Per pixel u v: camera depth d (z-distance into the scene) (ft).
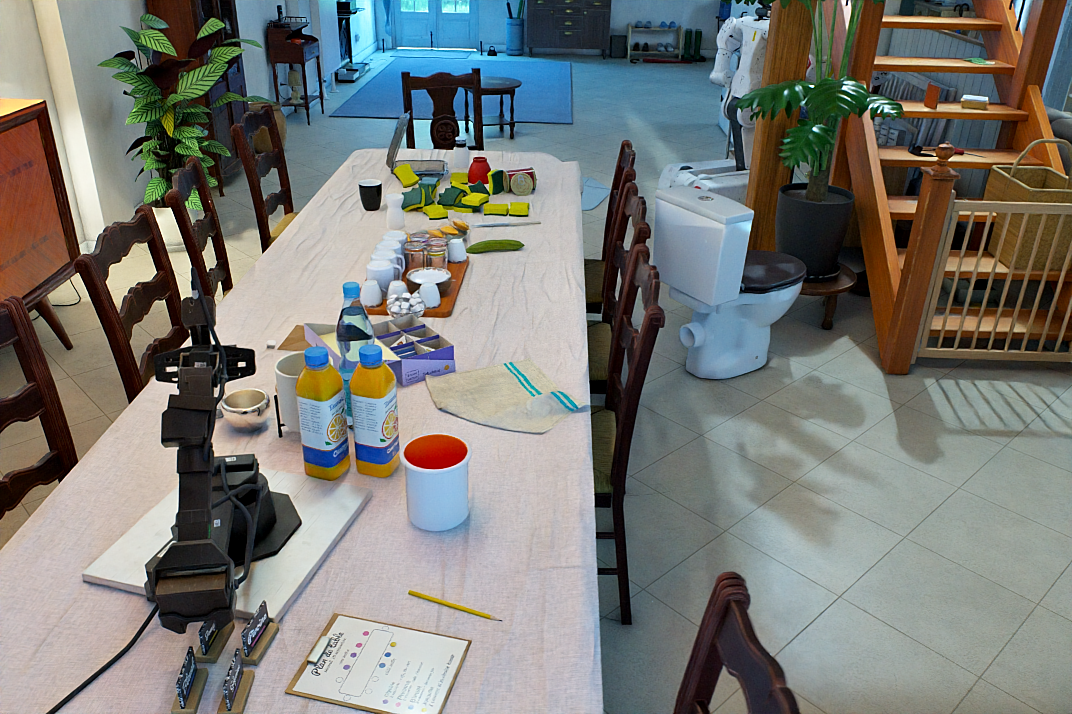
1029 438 10.859
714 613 3.862
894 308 12.107
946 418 11.252
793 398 11.635
